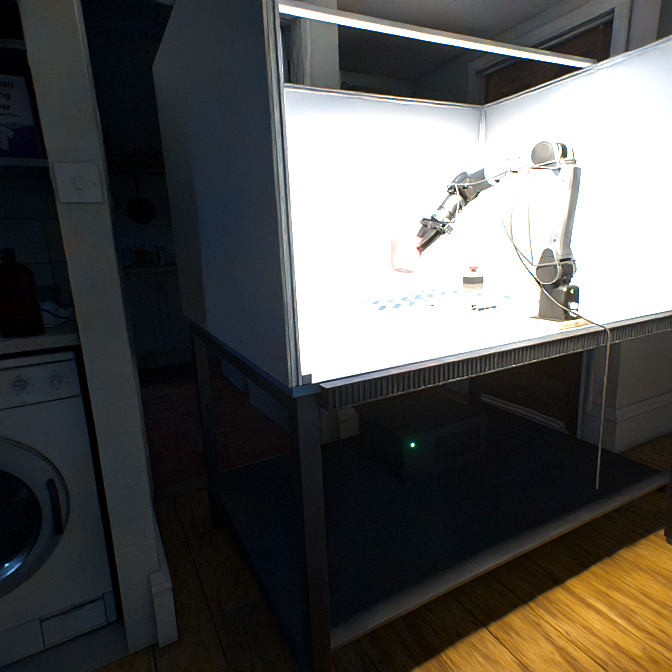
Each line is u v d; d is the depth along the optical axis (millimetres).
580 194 1768
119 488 1189
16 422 1165
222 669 1219
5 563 1226
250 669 1215
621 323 1175
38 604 1265
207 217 1118
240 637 1311
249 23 707
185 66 1092
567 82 1759
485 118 2110
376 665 1209
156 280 4001
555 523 1375
